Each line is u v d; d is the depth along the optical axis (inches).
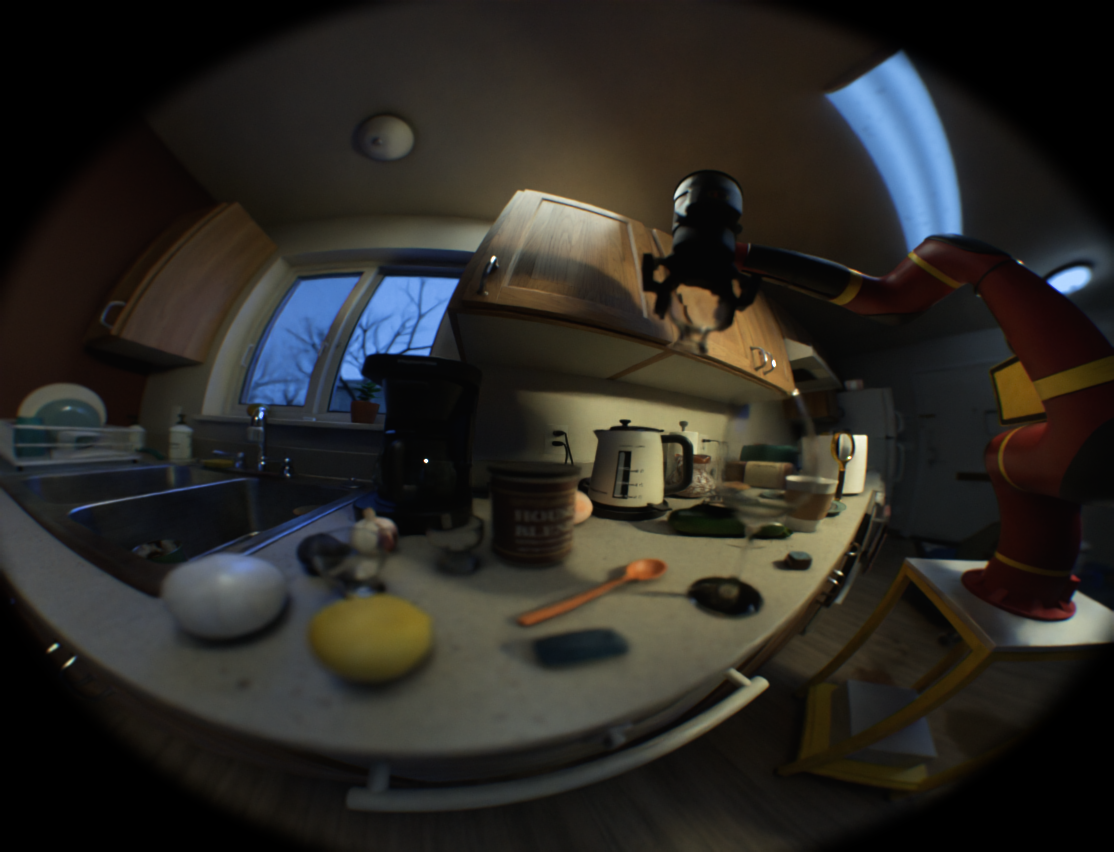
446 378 11.35
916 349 27.00
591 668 2.61
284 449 15.01
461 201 18.18
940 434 22.90
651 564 7.76
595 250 15.16
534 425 26.15
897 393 37.24
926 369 25.27
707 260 6.18
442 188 14.39
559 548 8.39
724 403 38.35
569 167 12.56
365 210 14.45
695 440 26.67
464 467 15.20
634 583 6.66
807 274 7.12
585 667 2.65
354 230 15.68
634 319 15.70
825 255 18.14
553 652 2.89
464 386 13.37
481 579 6.49
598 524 13.70
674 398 33.58
